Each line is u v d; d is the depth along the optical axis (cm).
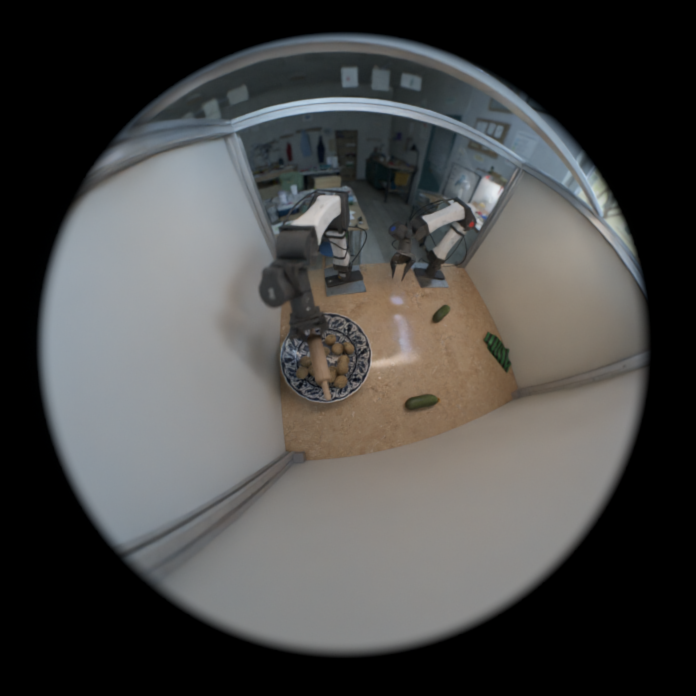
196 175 14.6
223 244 29.3
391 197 295.2
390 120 184.5
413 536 11.0
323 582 5.9
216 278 27.9
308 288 31.8
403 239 55.5
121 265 7.0
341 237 45.8
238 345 36.0
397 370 61.5
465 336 66.2
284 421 55.0
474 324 68.7
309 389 55.1
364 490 25.9
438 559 6.4
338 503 22.1
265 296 25.1
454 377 59.3
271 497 23.8
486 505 10.8
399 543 10.4
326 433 53.4
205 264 23.9
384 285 77.6
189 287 20.1
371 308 72.4
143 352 11.3
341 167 318.3
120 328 8.0
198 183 16.0
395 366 62.1
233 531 11.6
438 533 10.1
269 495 24.6
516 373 55.8
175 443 13.2
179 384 16.9
